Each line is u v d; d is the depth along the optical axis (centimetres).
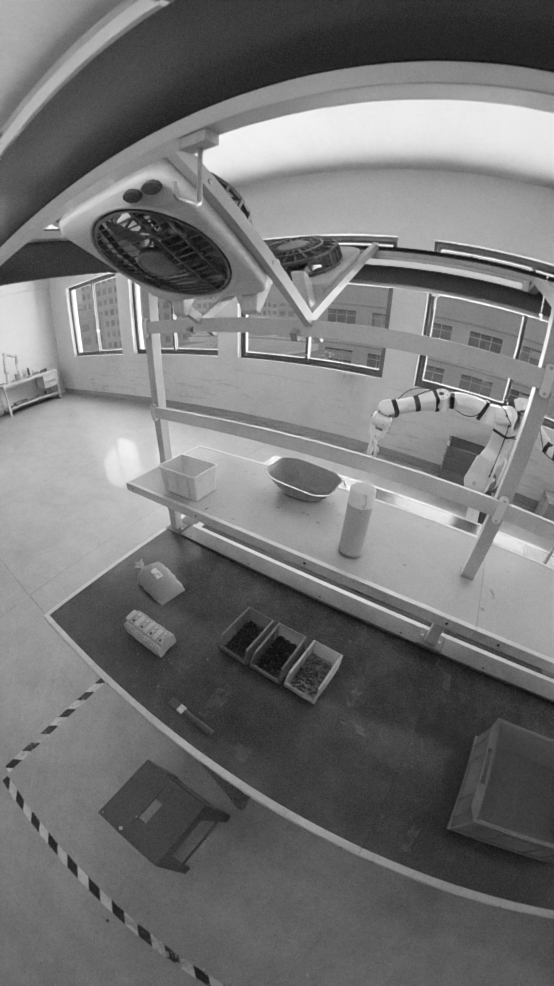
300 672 99.1
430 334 311.1
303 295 82.3
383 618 116.1
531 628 70.9
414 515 110.7
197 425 111.6
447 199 204.7
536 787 62.5
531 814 56.7
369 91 7.6
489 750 66.0
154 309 97.2
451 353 59.0
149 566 128.5
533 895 39.2
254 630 111.2
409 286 103.2
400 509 113.1
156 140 13.7
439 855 54.6
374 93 7.7
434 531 103.6
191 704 90.3
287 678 93.3
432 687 94.5
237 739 82.6
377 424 156.8
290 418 467.6
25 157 18.0
